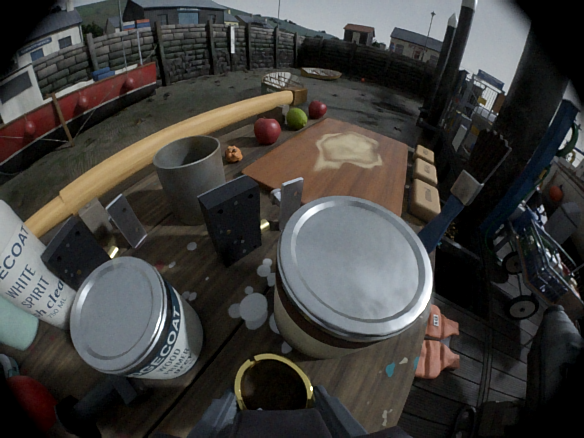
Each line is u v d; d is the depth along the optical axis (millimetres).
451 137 3627
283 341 185
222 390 146
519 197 1026
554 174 1734
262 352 176
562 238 1193
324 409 98
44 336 123
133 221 230
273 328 193
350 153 443
